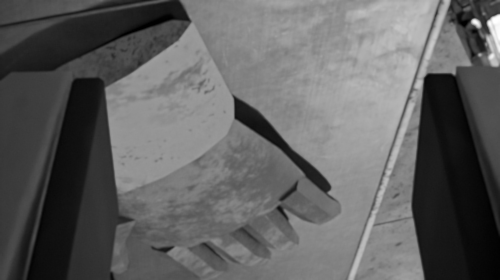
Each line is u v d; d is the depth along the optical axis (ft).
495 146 0.184
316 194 2.088
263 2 1.633
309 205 2.077
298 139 2.018
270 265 2.482
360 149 2.118
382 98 1.973
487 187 0.183
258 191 1.956
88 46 1.608
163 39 1.570
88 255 0.190
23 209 0.169
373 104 1.982
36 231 0.176
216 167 1.841
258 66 1.776
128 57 1.584
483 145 0.186
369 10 1.725
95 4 1.530
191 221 1.962
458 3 6.618
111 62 1.593
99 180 0.204
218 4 1.607
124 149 1.724
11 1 1.475
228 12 1.631
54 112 0.197
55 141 0.194
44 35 1.558
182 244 2.070
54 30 1.554
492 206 0.180
